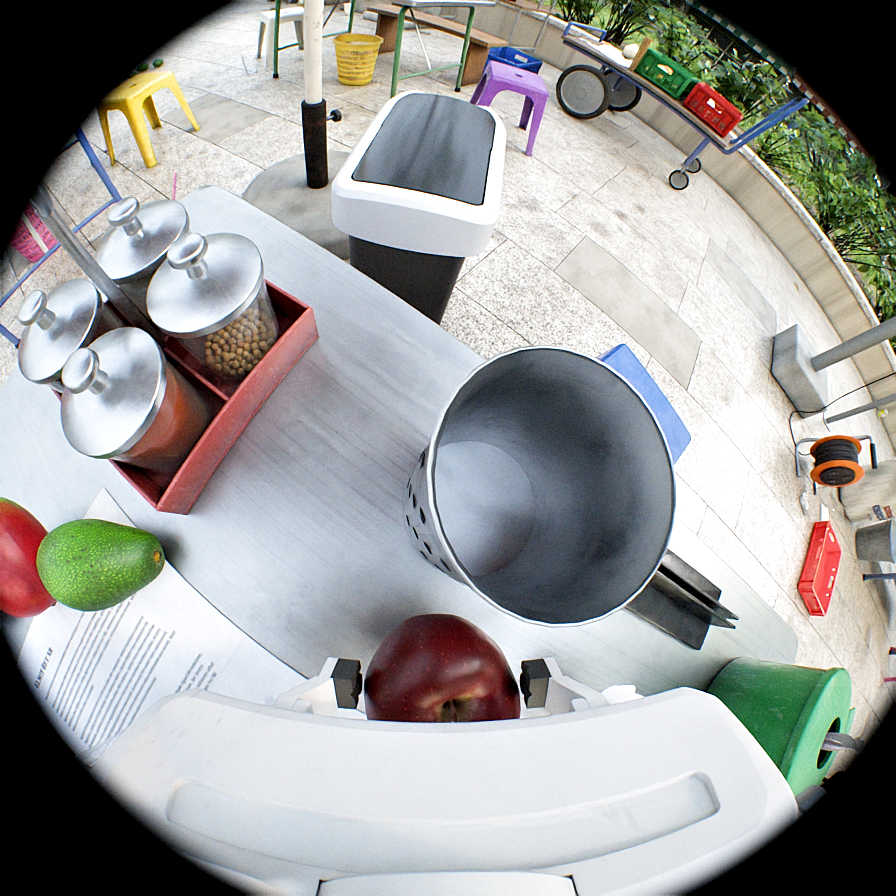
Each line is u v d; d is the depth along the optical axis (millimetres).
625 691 184
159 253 134
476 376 114
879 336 811
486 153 404
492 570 219
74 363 90
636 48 1159
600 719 88
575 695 112
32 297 86
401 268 472
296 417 215
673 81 1054
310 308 198
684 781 58
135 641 147
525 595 142
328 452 215
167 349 172
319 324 234
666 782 58
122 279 127
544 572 172
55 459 154
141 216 130
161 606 160
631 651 232
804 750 122
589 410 151
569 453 185
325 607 191
